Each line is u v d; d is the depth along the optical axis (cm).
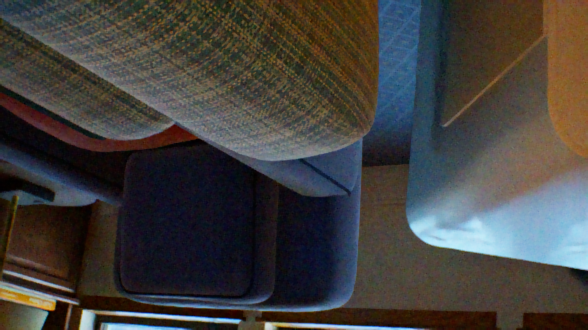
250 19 60.0
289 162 164.3
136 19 54.1
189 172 186.4
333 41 70.3
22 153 181.3
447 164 84.8
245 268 176.3
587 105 63.4
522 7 69.9
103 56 58.7
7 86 67.1
